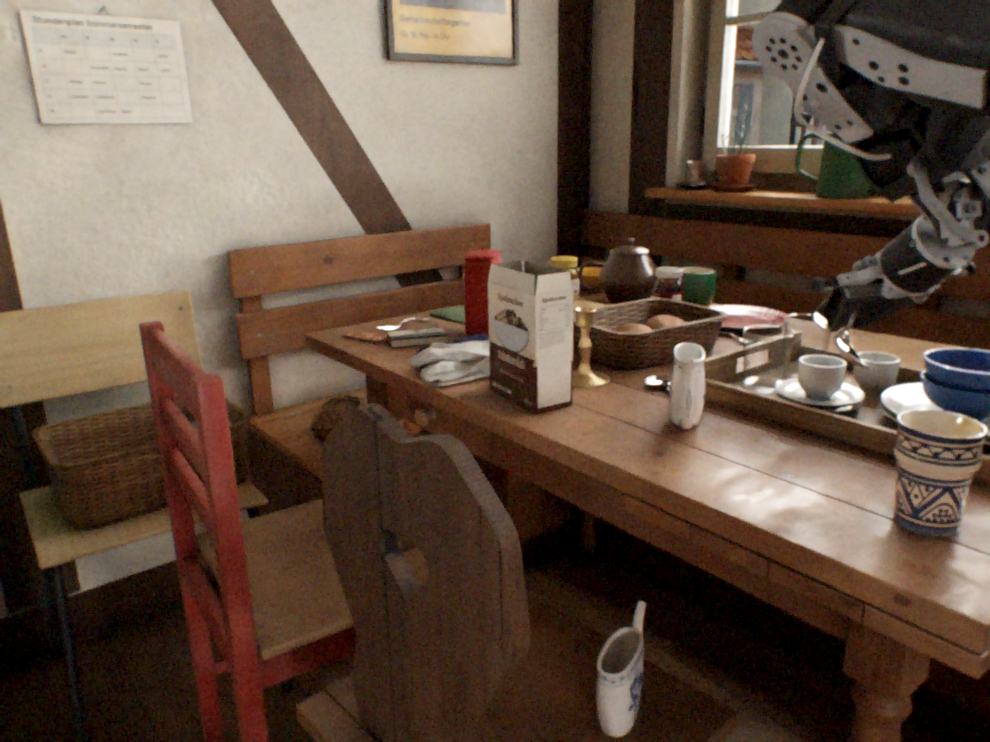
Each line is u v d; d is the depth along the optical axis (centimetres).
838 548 76.2
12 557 171.9
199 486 116.8
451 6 208.8
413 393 131.1
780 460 96.3
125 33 162.7
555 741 91.9
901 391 109.7
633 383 126.3
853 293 73.7
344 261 201.3
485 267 149.7
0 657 175.0
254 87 182.0
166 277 179.0
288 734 155.3
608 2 236.0
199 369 102.7
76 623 183.7
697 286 171.1
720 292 219.4
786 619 176.7
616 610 192.3
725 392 114.5
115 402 178.2
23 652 177.8
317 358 207.8
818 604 88.5
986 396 96.0
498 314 118.2
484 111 223.8
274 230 192.6
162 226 176.1
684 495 87.8
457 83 216.1
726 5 212.0
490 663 71.6
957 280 170.4
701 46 223.6
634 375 130.3
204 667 144.4
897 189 64.9
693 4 217.7
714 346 146.3
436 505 72.7
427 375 130.5
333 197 200.4
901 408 104.5
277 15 181.6
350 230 205.5
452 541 72.0
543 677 102.6
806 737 151.8
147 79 167.1
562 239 253.8
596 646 108.5
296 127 190.2
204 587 128.0
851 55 56.1
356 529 85.7
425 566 129.2
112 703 165.1
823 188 186.3
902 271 70.6
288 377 203.7
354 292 210.3
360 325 168.2
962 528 79.5
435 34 207.6
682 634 182.8
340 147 198.5
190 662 177.1
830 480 90.7
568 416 112.4
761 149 212.1
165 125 171.9
